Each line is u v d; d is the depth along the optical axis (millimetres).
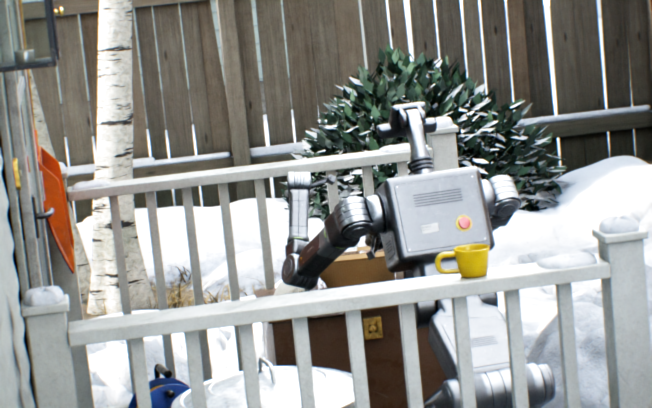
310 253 5449
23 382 4418
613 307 4351
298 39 10282
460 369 4352
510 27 10431
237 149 10203
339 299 4247
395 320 6045
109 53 8424
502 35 10438
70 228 6260
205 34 10225
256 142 10339
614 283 4342
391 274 6132
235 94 10155
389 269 5344
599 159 10626
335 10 10297
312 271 5497
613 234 4318
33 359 4183
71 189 6314
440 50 10401
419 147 5365
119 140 8431
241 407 4452
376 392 6074
